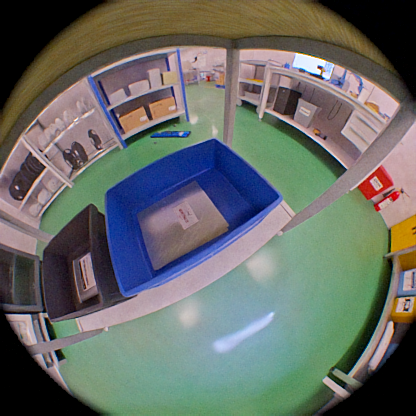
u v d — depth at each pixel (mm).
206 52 3772
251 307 413
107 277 224
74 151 693
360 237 490
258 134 1064
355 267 398
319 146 1062
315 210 302
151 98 1034
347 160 689
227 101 378
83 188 816
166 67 768
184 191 472
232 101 372
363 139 347
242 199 456
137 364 222
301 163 854
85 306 229
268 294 435
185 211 428
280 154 900
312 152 965
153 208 439
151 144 1028
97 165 977
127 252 279
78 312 122
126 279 209
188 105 1690
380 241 416
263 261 514
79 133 743
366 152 97
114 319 241
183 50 4539
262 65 815
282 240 556
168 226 402
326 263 462
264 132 1096
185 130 1122
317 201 283
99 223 304
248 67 1097
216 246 226
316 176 783
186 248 367
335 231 546
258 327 359
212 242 381
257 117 1339
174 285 328
